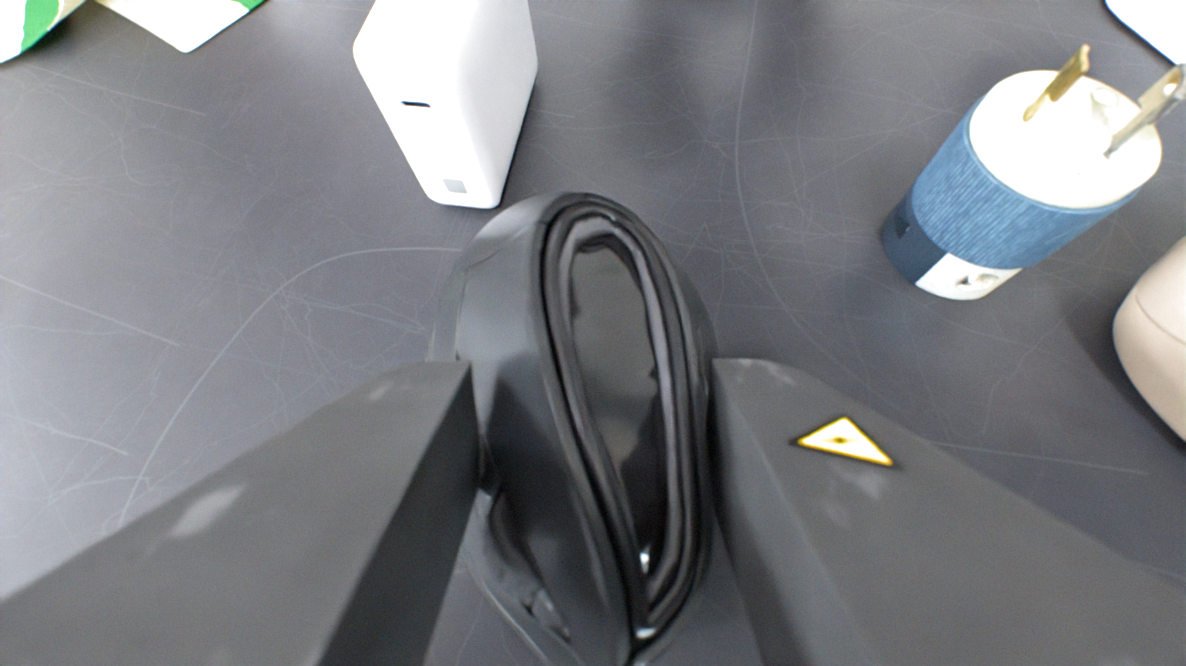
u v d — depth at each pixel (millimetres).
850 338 152
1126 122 118
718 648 121
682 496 80
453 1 126
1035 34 200
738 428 76
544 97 198
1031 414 140
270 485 60
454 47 124
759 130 186
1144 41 195
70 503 142
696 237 169
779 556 60
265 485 60
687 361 90
